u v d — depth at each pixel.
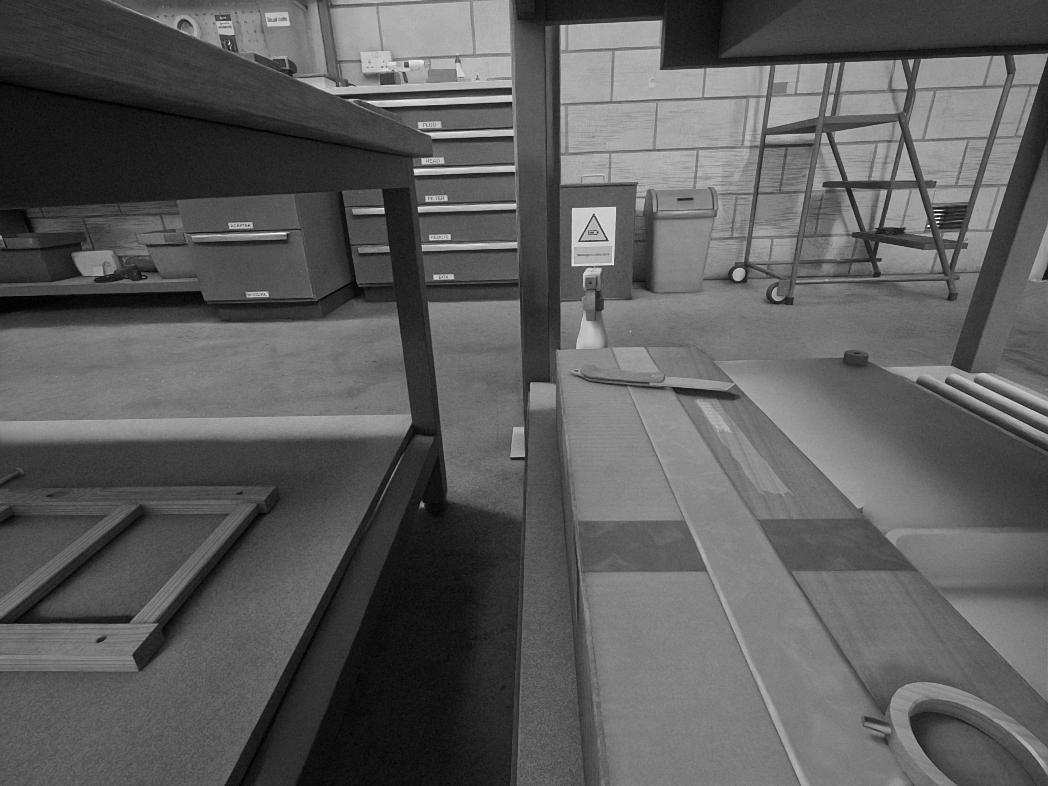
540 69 0.713
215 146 0.279
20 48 0.150
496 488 0.975
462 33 2.407
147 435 0.836
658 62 2.430
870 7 0.499
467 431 1.202
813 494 0.364
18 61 0.150
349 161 0.478
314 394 1.450
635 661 0.243
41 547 0.577
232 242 2.113
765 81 2.447
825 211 2.668
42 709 0.394
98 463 0.754
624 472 0.400
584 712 0.281
